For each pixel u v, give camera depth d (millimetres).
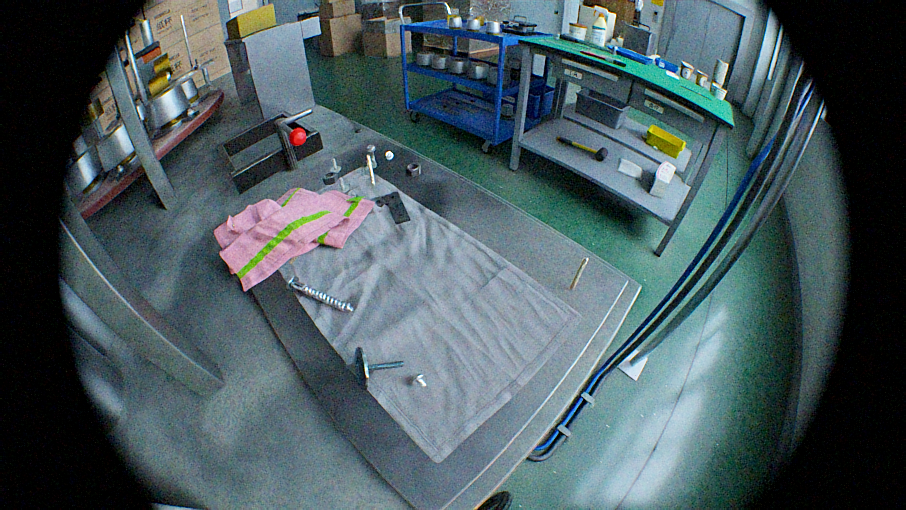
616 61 1077
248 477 185
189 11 976
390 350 270
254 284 317
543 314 300
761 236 1565
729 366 973
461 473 201
